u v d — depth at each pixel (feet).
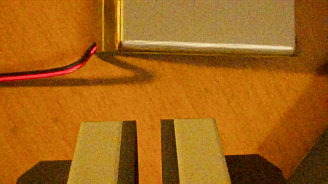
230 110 0.745
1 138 0.616
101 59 0.668
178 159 0.278
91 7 0.663
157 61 0.699
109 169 0.271
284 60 0.784
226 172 0.266
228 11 0.700
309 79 0.804
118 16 0.655
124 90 0.680
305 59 0.801
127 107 0.682
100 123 0.316
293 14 0.732
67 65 0.633
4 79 0.609
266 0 0.718
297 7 0.796
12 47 0.622
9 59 0.621
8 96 0.620
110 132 0.306
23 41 0.628
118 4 0.655
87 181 0.262
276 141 0.777
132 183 0.259
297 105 0.794
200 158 0.278
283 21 0.726
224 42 0.698
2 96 0.617
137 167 0.321
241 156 0.314
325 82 0.817
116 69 0.676
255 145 0.762
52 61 0.642
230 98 0.745
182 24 0.679
